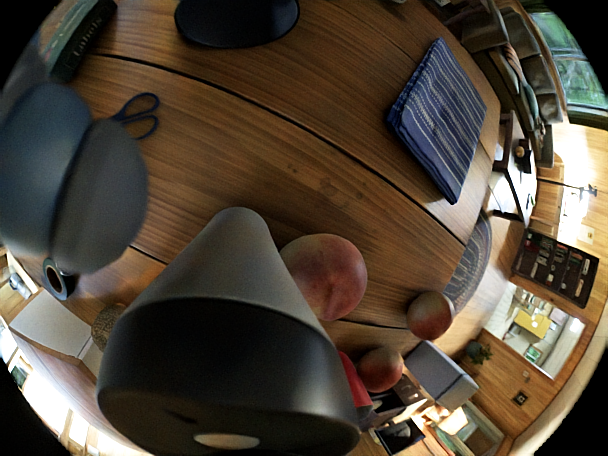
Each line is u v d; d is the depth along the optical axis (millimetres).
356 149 202
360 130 198
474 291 1715
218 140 167
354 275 150
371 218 225
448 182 220
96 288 157
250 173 182
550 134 933
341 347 268
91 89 105
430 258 271
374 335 280
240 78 156
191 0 85
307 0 142
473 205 279
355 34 167
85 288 151
